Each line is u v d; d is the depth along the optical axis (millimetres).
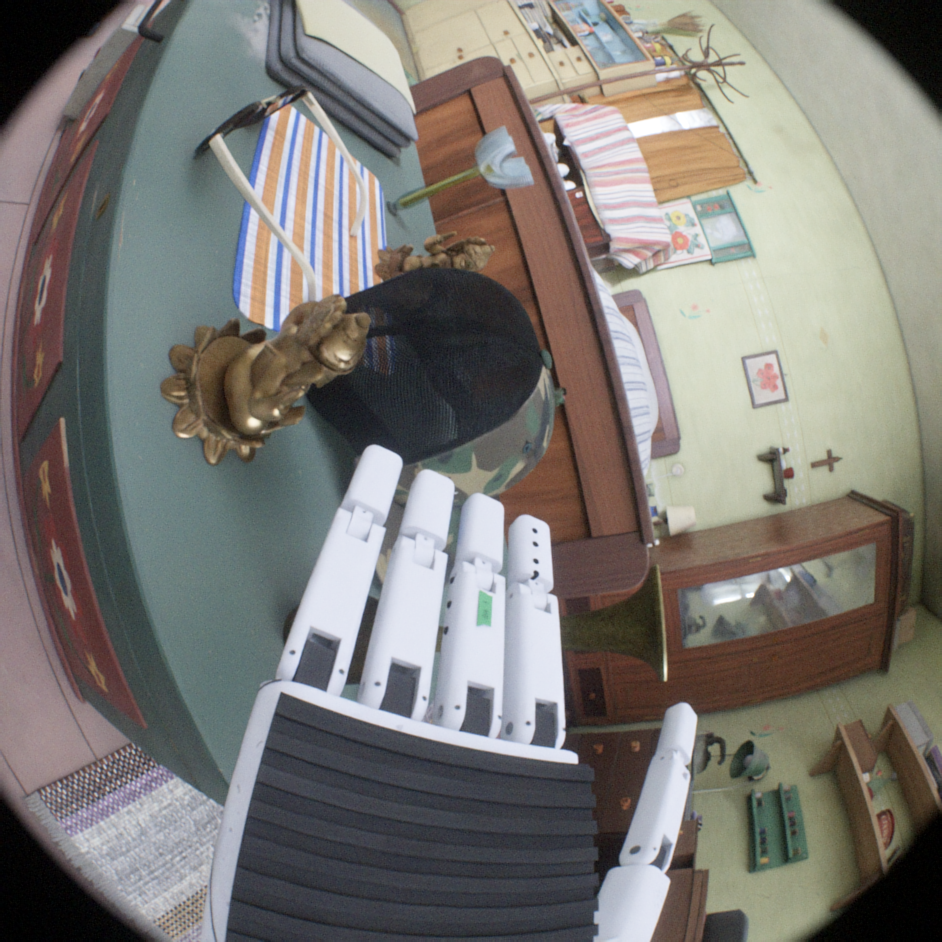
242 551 204
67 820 224
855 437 1931
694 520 2191
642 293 2353
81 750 320
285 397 163
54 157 301
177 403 179
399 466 148
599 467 593
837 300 1879
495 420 265
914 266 1319
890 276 1621
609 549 596
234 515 204
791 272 1979
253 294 236
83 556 201
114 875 230
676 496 2404
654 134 2125
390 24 1926
